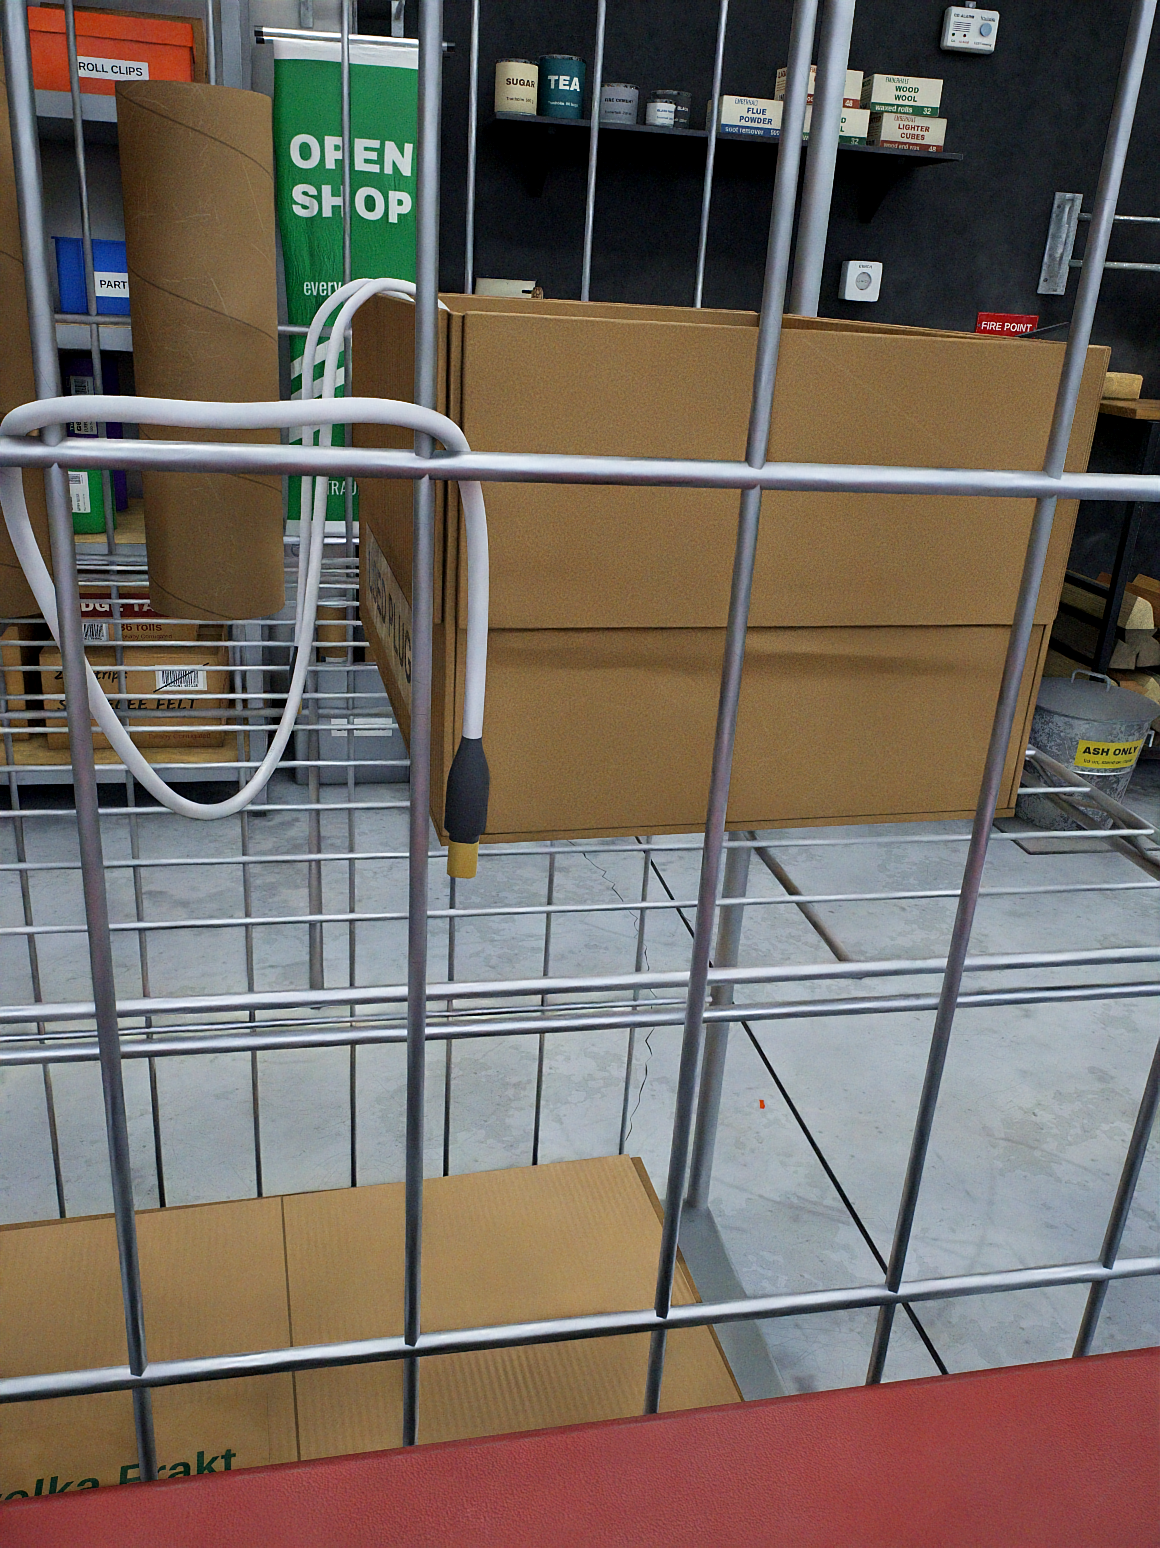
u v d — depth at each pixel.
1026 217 2.927
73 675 0.323
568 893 2.334
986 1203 1.597
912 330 0.625
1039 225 2.940
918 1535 0.275
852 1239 1.521
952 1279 0.474
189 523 0.765
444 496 0.452
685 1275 1.081
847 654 0.512
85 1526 0.263
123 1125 0.378
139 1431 0.422
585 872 2.421
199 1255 1.061
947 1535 0.275
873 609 0.503
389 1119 1.683
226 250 0.715
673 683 0.497
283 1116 1.675
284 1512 0.269
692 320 0.799
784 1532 0.273
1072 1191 1.629
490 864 2.429
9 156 0.697
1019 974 2.151
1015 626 0.375
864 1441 0.296
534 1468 0.283
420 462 0.319
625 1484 0.281
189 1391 0.934
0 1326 0.979
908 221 2.878
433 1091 1.746
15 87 0.274
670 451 0.458
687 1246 1.260
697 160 2.740
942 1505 0.282
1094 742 2.623
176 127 0.685
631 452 0.454
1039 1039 1.963
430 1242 1.092
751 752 0.518
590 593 0.470
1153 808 2.916
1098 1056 1.928
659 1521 0.273
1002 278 2.970
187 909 2.190
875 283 2.871
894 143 2.662
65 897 2.204
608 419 0.448
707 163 0.940
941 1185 1.624
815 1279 1.456
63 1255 1.052
